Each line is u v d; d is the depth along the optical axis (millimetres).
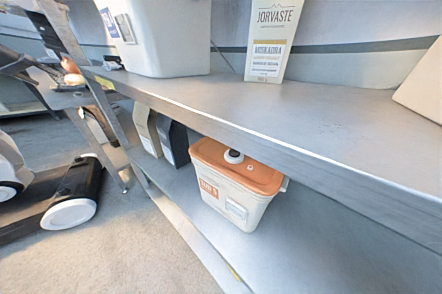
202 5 391
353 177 93
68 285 685
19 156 834
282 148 118
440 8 286
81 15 1484
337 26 362
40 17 677
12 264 759
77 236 843
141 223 901
